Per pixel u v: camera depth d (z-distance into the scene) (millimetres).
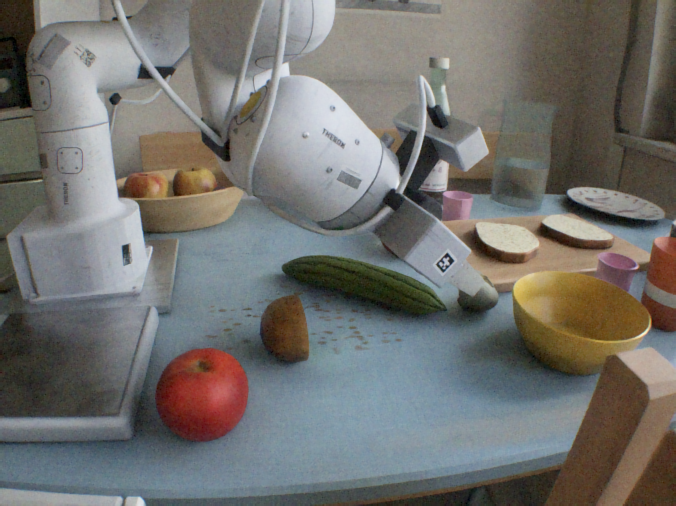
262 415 313
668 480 134
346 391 340
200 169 702
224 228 661
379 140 314
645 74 977
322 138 266
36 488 232
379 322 433
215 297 470
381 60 1157
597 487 171
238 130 273
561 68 1229
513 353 386
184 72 1093
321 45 1119
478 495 656
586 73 1215
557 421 306
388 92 1195
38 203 814
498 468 276
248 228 663
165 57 454
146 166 1118
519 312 367
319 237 635
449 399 332
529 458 279
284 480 260
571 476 189
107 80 415
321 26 256
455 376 358
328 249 596
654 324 419
